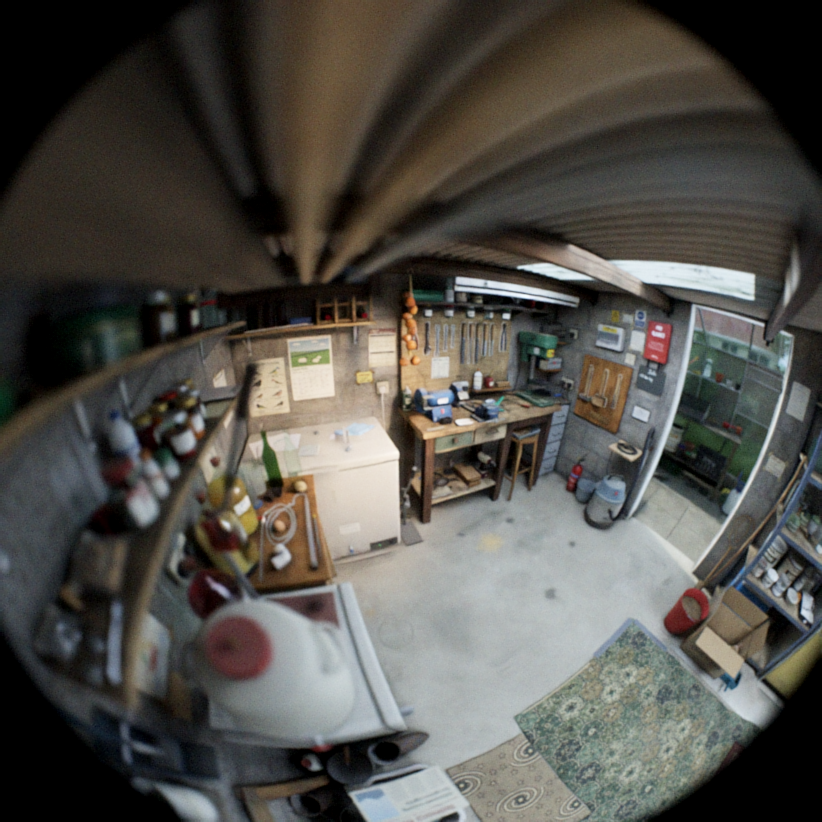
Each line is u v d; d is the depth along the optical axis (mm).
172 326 477
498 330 2196
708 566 1040
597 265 888
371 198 131
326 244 1077
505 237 700
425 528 2065
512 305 1988
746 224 169
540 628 1185
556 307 2438
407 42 92
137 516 269
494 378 2363
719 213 220
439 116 53
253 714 172
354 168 426
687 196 232
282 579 726
